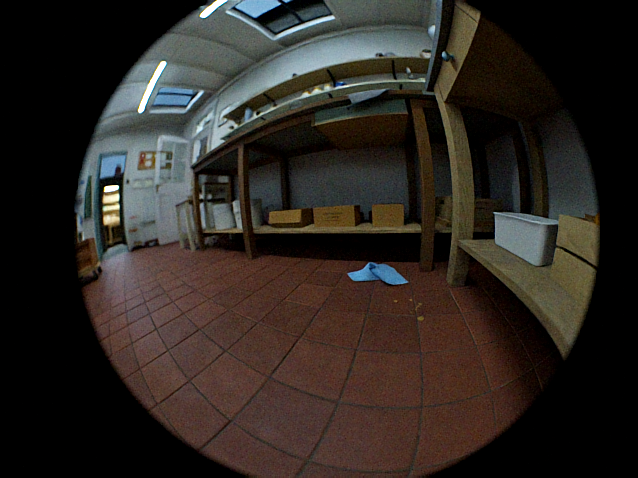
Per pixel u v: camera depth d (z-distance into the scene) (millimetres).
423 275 677
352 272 791
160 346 186
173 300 442
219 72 1156
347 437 104
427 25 507
